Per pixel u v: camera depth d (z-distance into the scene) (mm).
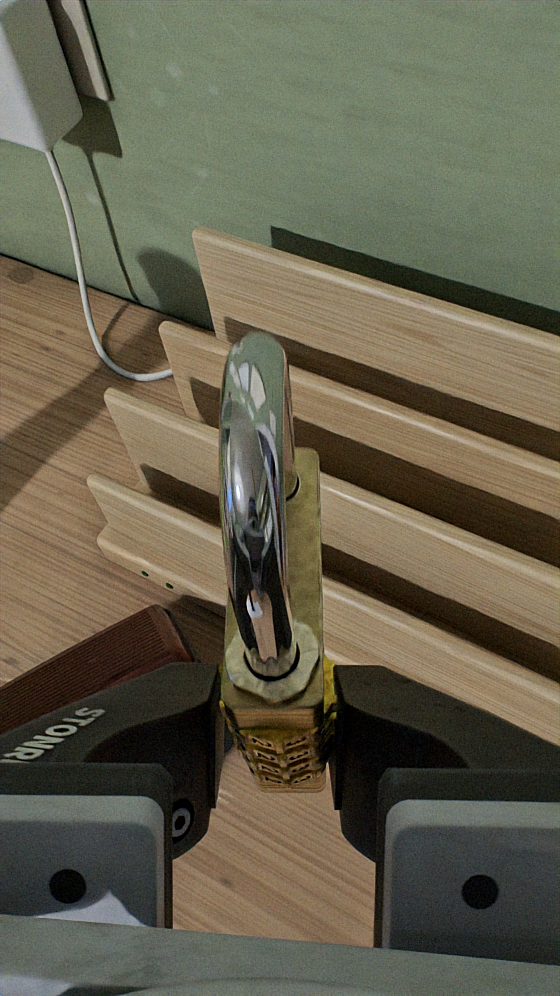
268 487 76
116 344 502
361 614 321
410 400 380
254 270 363
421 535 304
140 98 383
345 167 353
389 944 65
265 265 356
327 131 343
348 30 303
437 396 367
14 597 414
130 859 64
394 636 322
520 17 268
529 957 65
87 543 427
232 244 359
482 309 378
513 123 298
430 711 116
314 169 363
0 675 392
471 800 68
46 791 68
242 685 100
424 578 332
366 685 128
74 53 376
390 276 391
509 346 320
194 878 335
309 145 354
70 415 475
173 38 346
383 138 332
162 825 67
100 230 484
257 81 341
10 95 365
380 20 293
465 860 64
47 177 470
